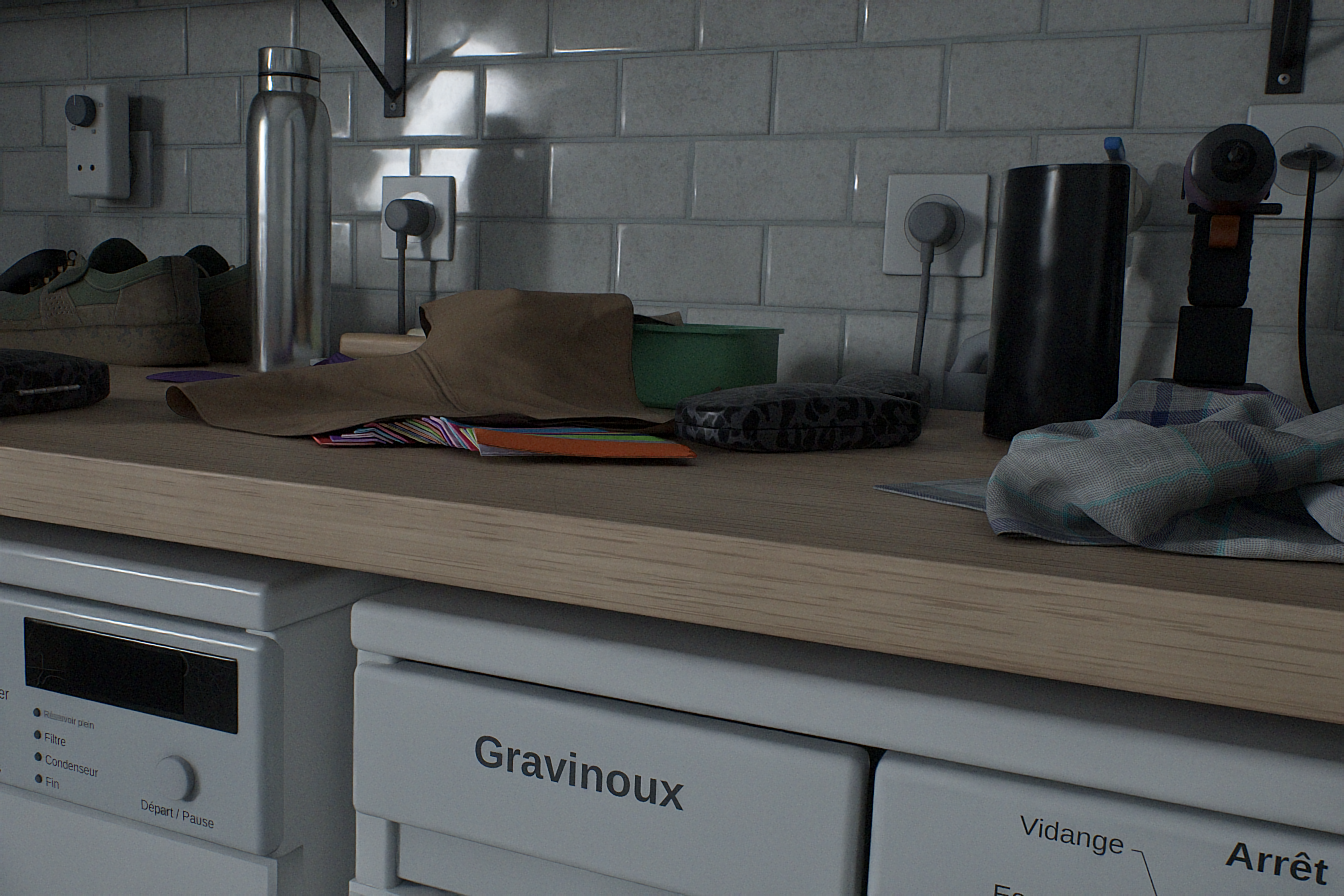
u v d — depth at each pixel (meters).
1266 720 0.383
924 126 0.986
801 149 1.030
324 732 0.543
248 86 1.260
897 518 0.441
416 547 0.445
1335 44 0.863
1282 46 0.874
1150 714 0.384
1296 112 0.872
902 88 0.990
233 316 1.157
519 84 1.132
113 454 0.519
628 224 1.102
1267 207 0.734
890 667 0.423
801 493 0.491
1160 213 0.921
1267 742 0.363
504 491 0.465
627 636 0.448
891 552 0.379
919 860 0.396
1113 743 0.370
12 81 1.398
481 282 1.170
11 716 0.569
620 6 1.083
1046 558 0.380
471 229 1.169
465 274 1.177
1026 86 0.950
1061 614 0.354
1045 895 0.380
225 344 1.155
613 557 0.412
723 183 1.060
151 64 1.310
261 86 1.011
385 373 0.728
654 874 0.437
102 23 1.333
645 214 1.094
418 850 0.494
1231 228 0.727
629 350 0.803
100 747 0.547
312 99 1.014
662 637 0.449
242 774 0.513
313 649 0.530
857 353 1.027
